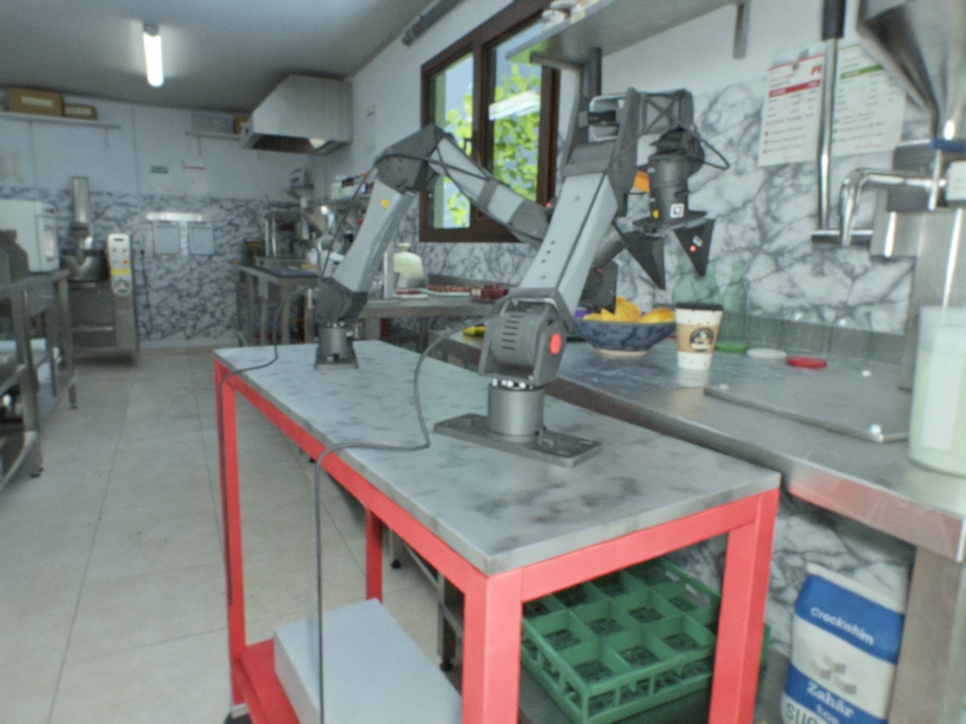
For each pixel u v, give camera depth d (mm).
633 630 1385
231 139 6036
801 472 624
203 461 3192
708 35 1600
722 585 1657
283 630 1285
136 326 5555
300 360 1179
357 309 1161
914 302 908
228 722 1389
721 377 1023
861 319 1283
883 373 1106
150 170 5828
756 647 667
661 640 1347
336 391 938
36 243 3317
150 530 2419
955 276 868
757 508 627
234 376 1126
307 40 3831
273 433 3693
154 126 5782
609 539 512
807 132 1340
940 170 822
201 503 2681
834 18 931
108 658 1675
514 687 481
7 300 2757
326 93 4499
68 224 5625
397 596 2010
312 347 1330
